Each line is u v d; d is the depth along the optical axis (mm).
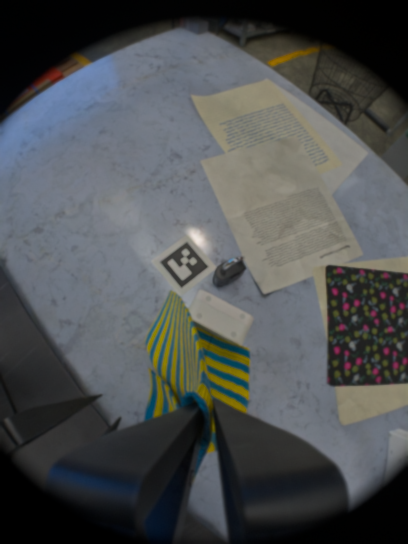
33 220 385
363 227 420
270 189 423
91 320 355
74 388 298
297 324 373
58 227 385
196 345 151
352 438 337
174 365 286
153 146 431
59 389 297
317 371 358
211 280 380
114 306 362
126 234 389
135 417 328
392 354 368
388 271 401
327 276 390
